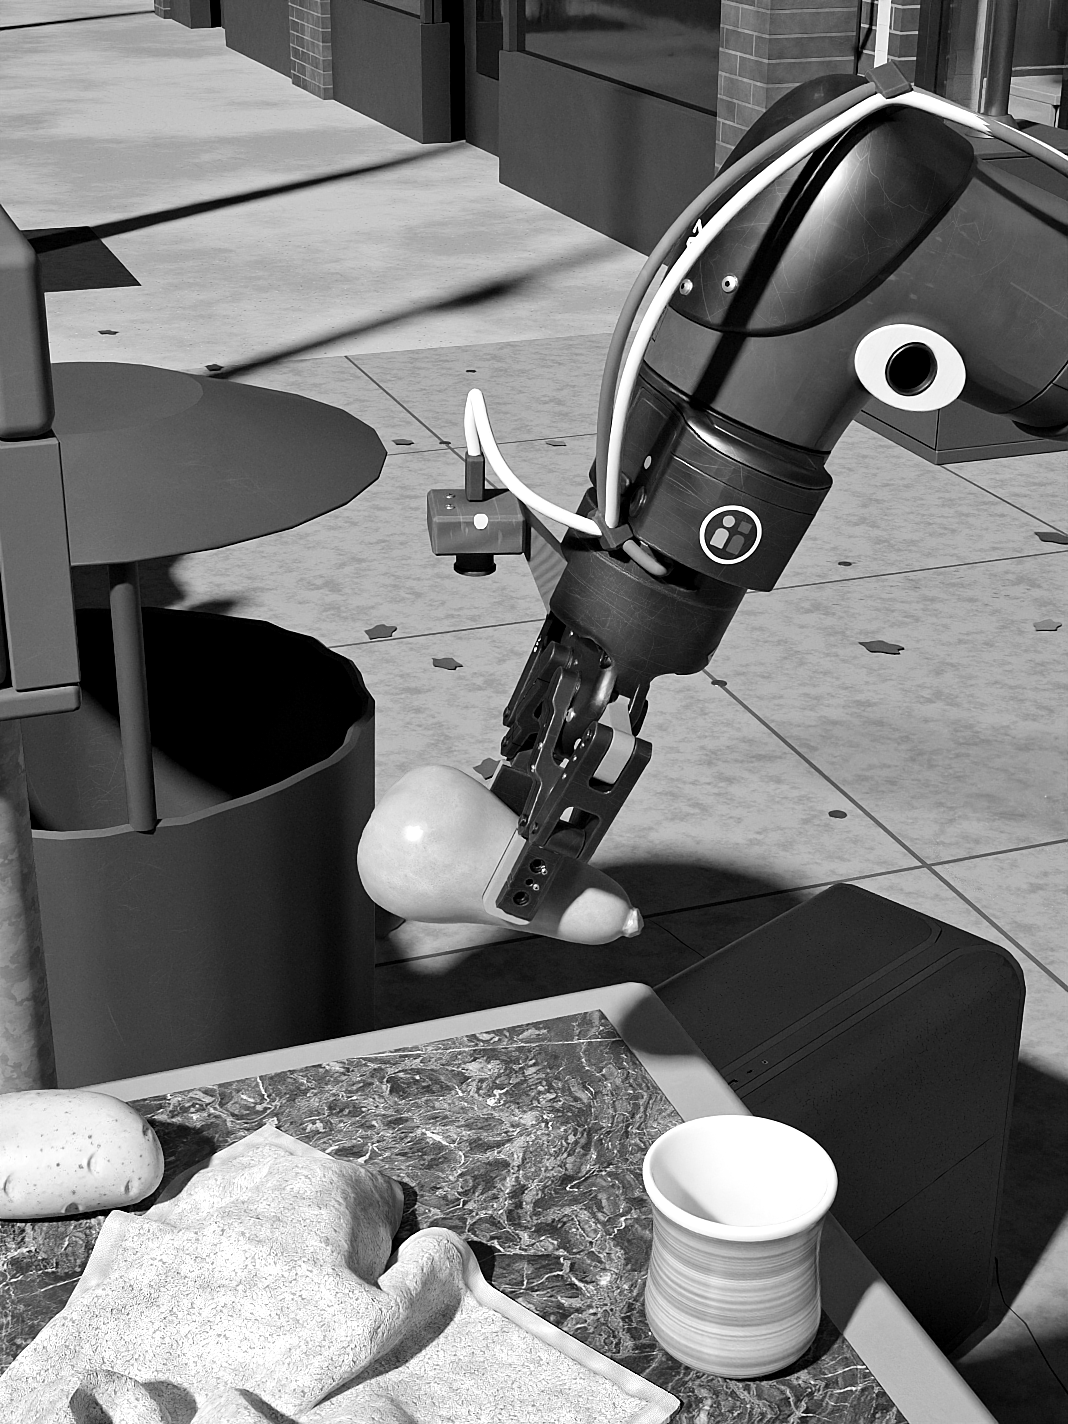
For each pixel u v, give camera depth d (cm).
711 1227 83.0
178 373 190.6
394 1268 89.3
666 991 207.2
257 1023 187.5
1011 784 365.1
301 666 212.8
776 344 76.2
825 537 483.8
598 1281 93.7
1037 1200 258.1
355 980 198.4
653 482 77.4
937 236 75.5
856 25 652.5
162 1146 102.8
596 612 81.2
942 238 75.6
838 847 343.2
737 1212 91.0
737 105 670.4
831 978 209.6
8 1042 139.2
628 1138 103.6
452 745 378.8
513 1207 98.5
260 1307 86.8
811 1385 87.7
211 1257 87.0
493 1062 109.7
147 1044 182.2
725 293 76.2
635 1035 112.4
